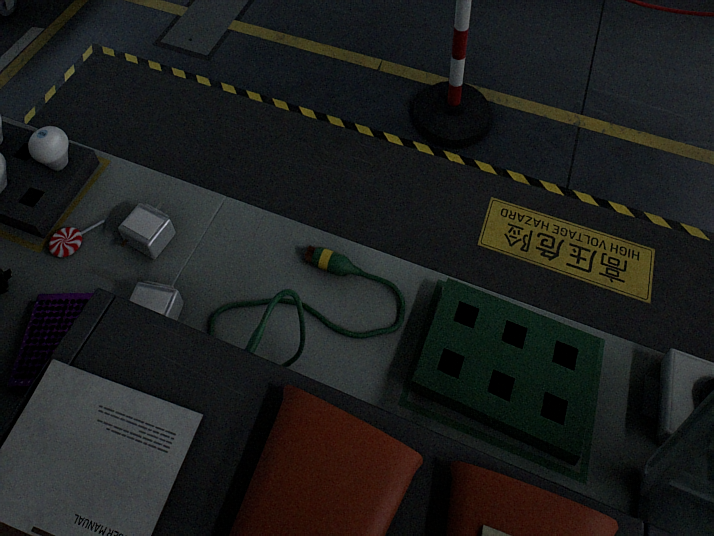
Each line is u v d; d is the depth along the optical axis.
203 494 0.535
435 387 0.877
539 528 0.495
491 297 0.960
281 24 2.566
